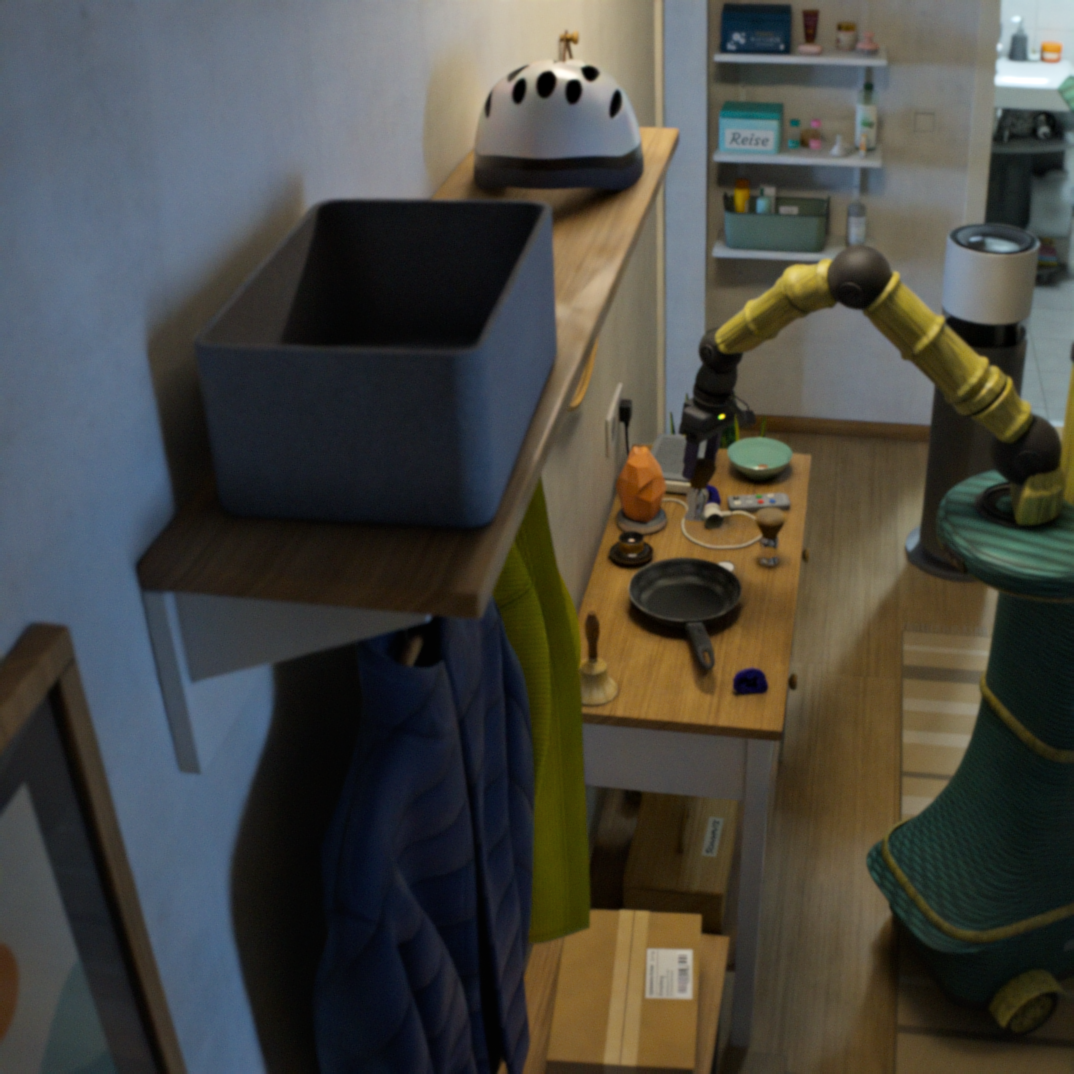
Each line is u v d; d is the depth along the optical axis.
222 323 1.018
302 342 1.188
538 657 1.659
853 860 3.231
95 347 0.912
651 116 3.287
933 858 2.777
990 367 2.293
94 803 0.900
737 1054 2.790
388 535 1.005
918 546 4.286
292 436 0.990
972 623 3.979
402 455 0.983
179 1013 1.099
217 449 1.009
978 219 4.457
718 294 4.785
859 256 2.218
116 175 0.919
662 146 1.743
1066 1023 2.789
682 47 4.236
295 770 1.324
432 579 0.956
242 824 1.206
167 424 1.022
